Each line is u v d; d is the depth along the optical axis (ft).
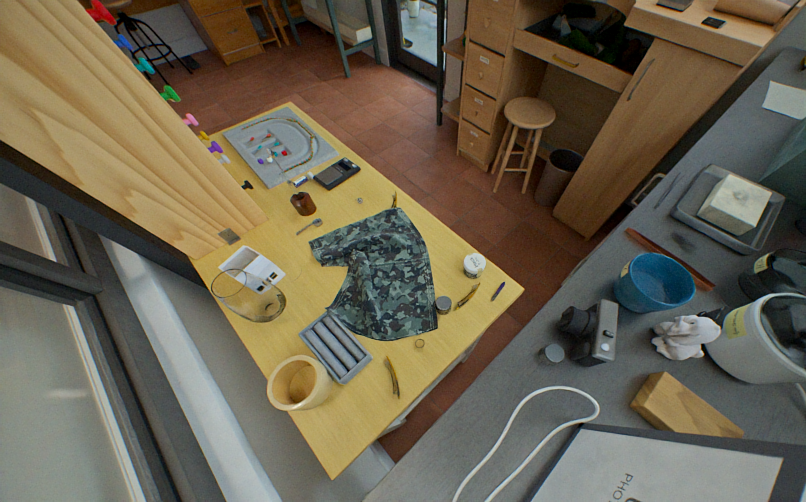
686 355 1.258
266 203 1.993
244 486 1.222
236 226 1.785
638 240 1.689
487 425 1.202
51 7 0.868
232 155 2.242
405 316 1.562
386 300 1.623
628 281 1.352
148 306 1.631
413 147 6.258
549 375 1.306
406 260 1.758
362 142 6.325
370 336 1.514
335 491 1.821
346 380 1.358
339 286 1.673
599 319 1.225
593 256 1.638
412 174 5.829
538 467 1.130
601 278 1.565
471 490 1.091
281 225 1.897
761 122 2.312
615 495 0.727
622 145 3.516
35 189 1.305
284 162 2.155
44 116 0.994
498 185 5.406
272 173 2.087
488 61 4.162
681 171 2.007
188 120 1.719
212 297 2.507
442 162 6.022
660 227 1.751
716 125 2.284
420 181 5.730
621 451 0.843
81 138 1.088
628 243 1.687
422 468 1.124
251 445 1.457
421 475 1.113
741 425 1.212
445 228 1.899
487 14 3.740
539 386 1.282
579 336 1.304
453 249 1.814
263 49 8.241
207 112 6.826
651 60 2.776
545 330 1.413
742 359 1.201
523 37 3.645
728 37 2.349
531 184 5.721
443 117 6.836
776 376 1.135
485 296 1.651
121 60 1.030
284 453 1.654
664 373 1.219
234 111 6.858
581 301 1.494
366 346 1.498
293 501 1.410
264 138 2.325
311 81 7.575
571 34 3.697
